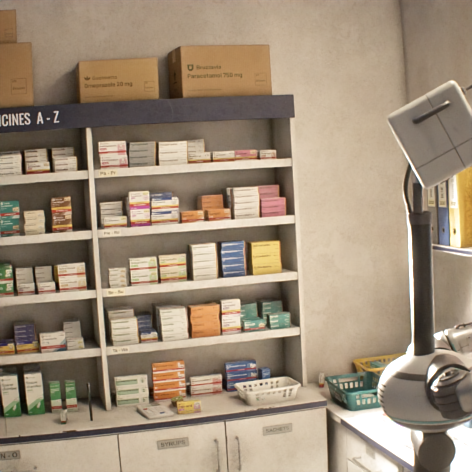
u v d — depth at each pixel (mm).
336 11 3669
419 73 3641
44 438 2999
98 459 3062
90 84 3205
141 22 3452
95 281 3245
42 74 3362
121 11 3427
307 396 3331
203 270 3370
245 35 3570
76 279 3237
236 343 3634
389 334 3830
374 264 3788
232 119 3319
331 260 3733
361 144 3736
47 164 3186
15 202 3183
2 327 3374
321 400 3269
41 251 3398
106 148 3243
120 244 3480
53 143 3383
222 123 3558
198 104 3280
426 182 1838
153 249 3517
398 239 3811
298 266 3438
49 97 3376
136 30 3449
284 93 3630
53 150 3282
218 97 3299
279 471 3249
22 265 3381
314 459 3284
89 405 3133
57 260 3417
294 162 3406
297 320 3488
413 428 1899
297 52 3634
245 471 3213
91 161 3198
